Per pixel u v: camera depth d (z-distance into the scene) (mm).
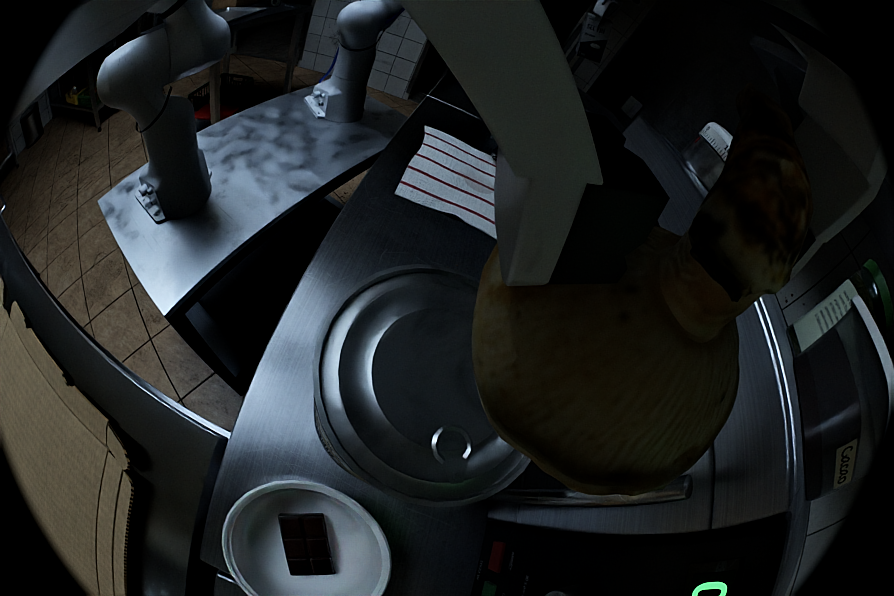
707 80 508
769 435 70
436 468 148
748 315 107
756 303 104
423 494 138
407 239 424
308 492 205
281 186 601
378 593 151
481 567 215
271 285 957
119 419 162
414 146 553
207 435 209
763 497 55
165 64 217
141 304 878
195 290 431
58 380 119
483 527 264
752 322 103
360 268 371
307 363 289
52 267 602
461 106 753
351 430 142
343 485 242
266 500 187
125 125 1165
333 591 162
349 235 389
